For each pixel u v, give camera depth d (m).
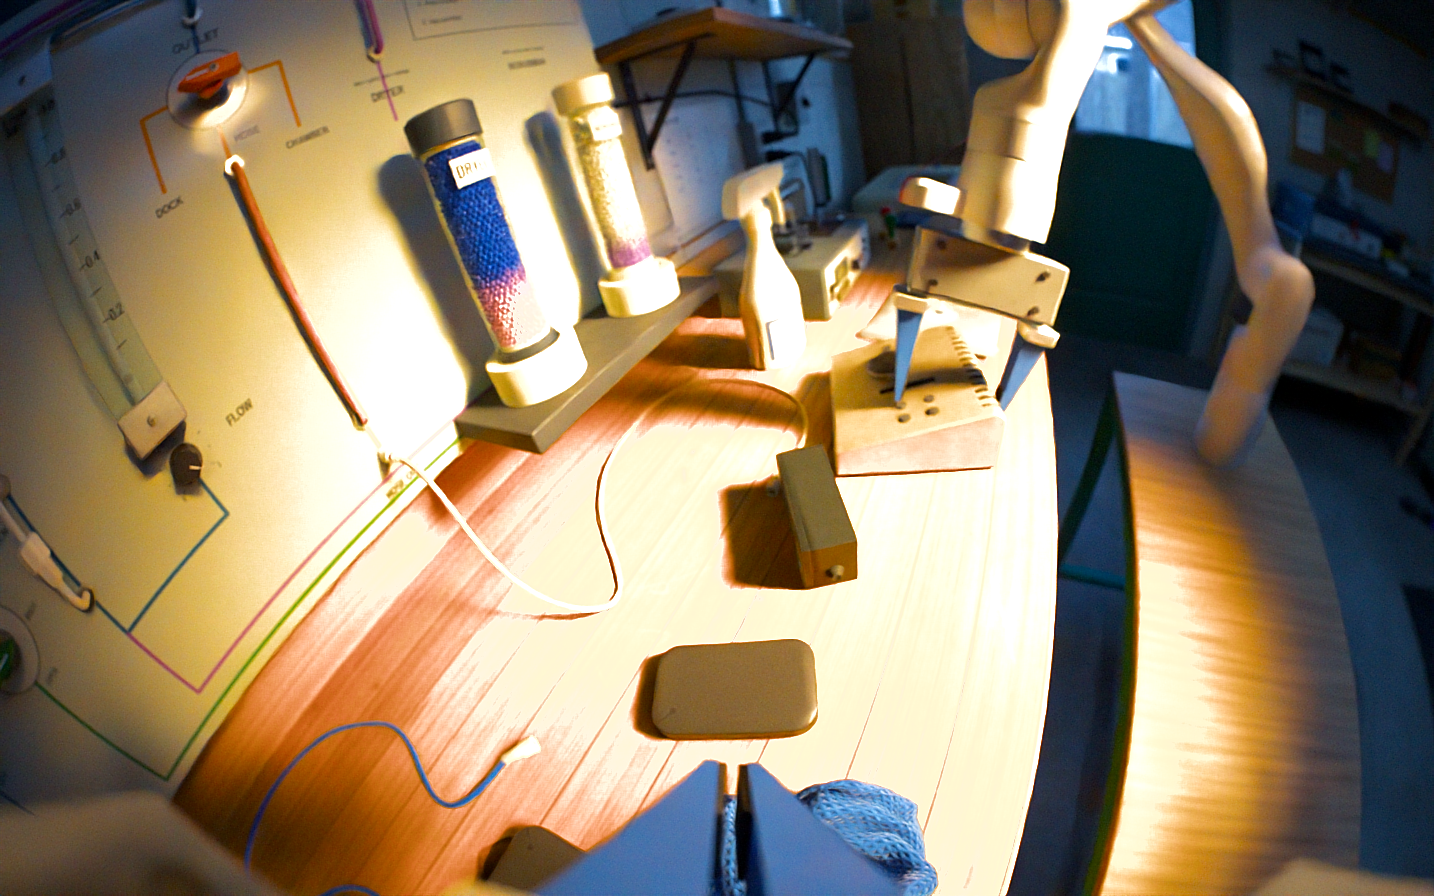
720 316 0.718
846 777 0.229
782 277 0.517
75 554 0.099
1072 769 0.790
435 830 0.226
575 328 0.423
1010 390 0.359
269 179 0.176
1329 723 0.209
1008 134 0.243
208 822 0.188
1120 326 1.889
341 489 0.264
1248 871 0.166
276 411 0.217
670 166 0.671
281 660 0.285
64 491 0.094
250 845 0.194
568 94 0.299
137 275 0.120
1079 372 1.839
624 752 0.262
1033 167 0.248
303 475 0.238
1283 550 0.376
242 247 0.175
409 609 0.382
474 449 0.460
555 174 0.374
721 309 0.701
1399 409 0.893
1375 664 0.512
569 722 0.282
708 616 0.330
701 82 0.691
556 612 0.355
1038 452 0.379
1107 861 0.245
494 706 0.297
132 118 0.082
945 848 0.185
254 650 0.206
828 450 0.438
